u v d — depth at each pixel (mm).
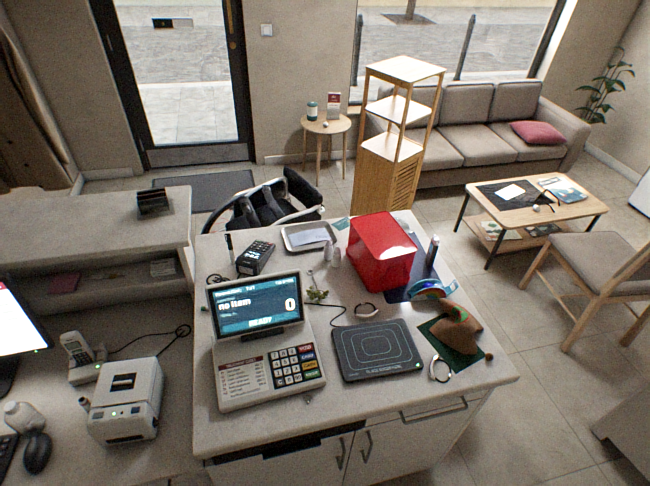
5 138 1682
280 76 3039
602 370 2095
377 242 1212
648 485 1677
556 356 2148
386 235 1240
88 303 1333
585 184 3562
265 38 2828
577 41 3487
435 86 3134
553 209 2504
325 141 3533
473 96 3223
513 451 1755
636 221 3160
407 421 1044
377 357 1061
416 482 1641
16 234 1098
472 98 3232
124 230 1134
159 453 1011
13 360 1175
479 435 1801
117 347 1239
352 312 1195
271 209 1963
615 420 1654
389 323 1150
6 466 961
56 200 1226
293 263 1344
